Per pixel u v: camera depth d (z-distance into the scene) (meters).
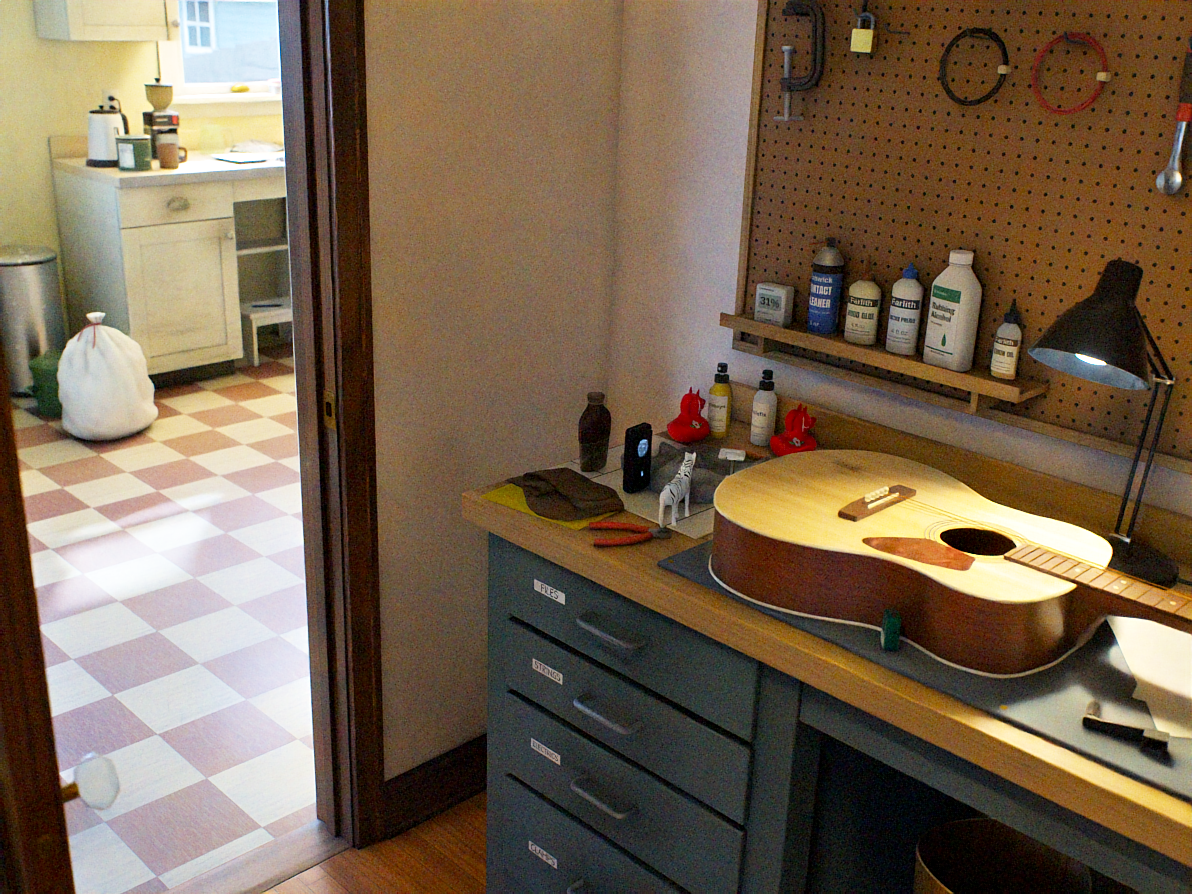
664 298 2.530
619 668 1.860
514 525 1.932
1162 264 1.771
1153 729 1.369
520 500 1.986
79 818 2.592
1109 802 1.308
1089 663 1.542
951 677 1.498
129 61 5.410
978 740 1.407
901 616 1.576
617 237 2.587
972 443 2.100
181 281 5.193
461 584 2.551
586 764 1.968
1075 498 1.947
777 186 2.216
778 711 1.665
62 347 5.214
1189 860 1.258
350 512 2.280
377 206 2.159
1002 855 1.953
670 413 2.588
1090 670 1.525
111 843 2.521
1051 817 1.407
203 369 5.453
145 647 3.264
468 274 2.343
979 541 1.781
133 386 4.690
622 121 2.506
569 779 2.009
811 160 2.153
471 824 2.618
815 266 2.123
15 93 5.119
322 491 2.295
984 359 2.001
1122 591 1.482
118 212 4.931
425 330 2.307
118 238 4.978
